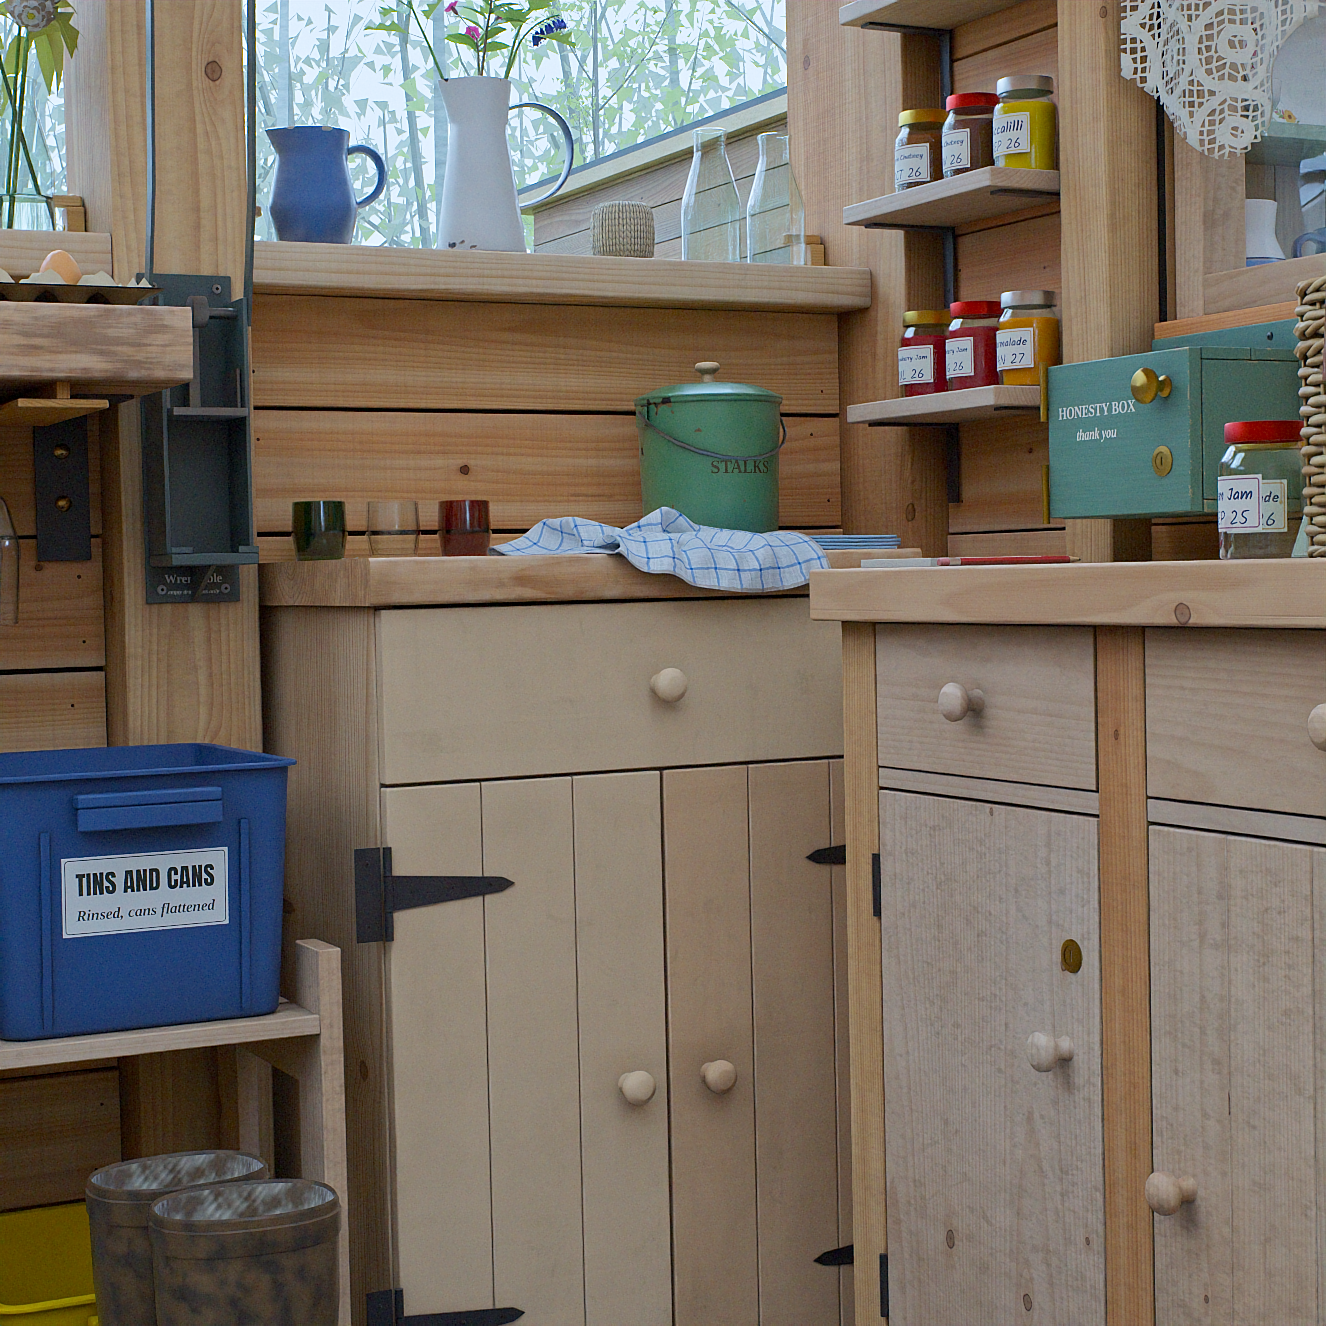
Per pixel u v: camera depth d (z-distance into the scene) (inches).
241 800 84.33
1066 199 98.50
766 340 113.09
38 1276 93.40
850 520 114.64
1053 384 93.46
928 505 110.42
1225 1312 71.81
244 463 95.68
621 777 92.90
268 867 84.98
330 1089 85.68
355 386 103.66
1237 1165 71.07
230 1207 77.57
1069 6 97.84
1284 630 68.38
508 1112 91.02
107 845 82.23
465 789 89.88
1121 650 75.10
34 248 94.24
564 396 108.29
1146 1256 75.11
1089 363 91.36
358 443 103.89
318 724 94.84
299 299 102.39
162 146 96.27
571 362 108.42
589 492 109.09
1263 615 67.44
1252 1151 70.44
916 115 106.32
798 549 95.92
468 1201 90.34
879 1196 89.29
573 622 91.83
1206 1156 72.32
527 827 91.10
